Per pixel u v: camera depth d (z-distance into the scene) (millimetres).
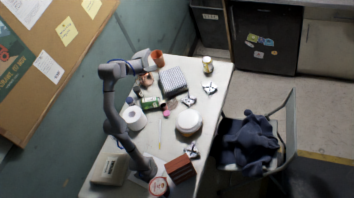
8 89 1146
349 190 2156
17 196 1271
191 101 1824
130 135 1755
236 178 2289
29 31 1200
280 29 2323
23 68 1196
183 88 1881
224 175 2311
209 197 2226
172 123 1774
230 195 2220
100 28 1604
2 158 1182
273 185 2230
